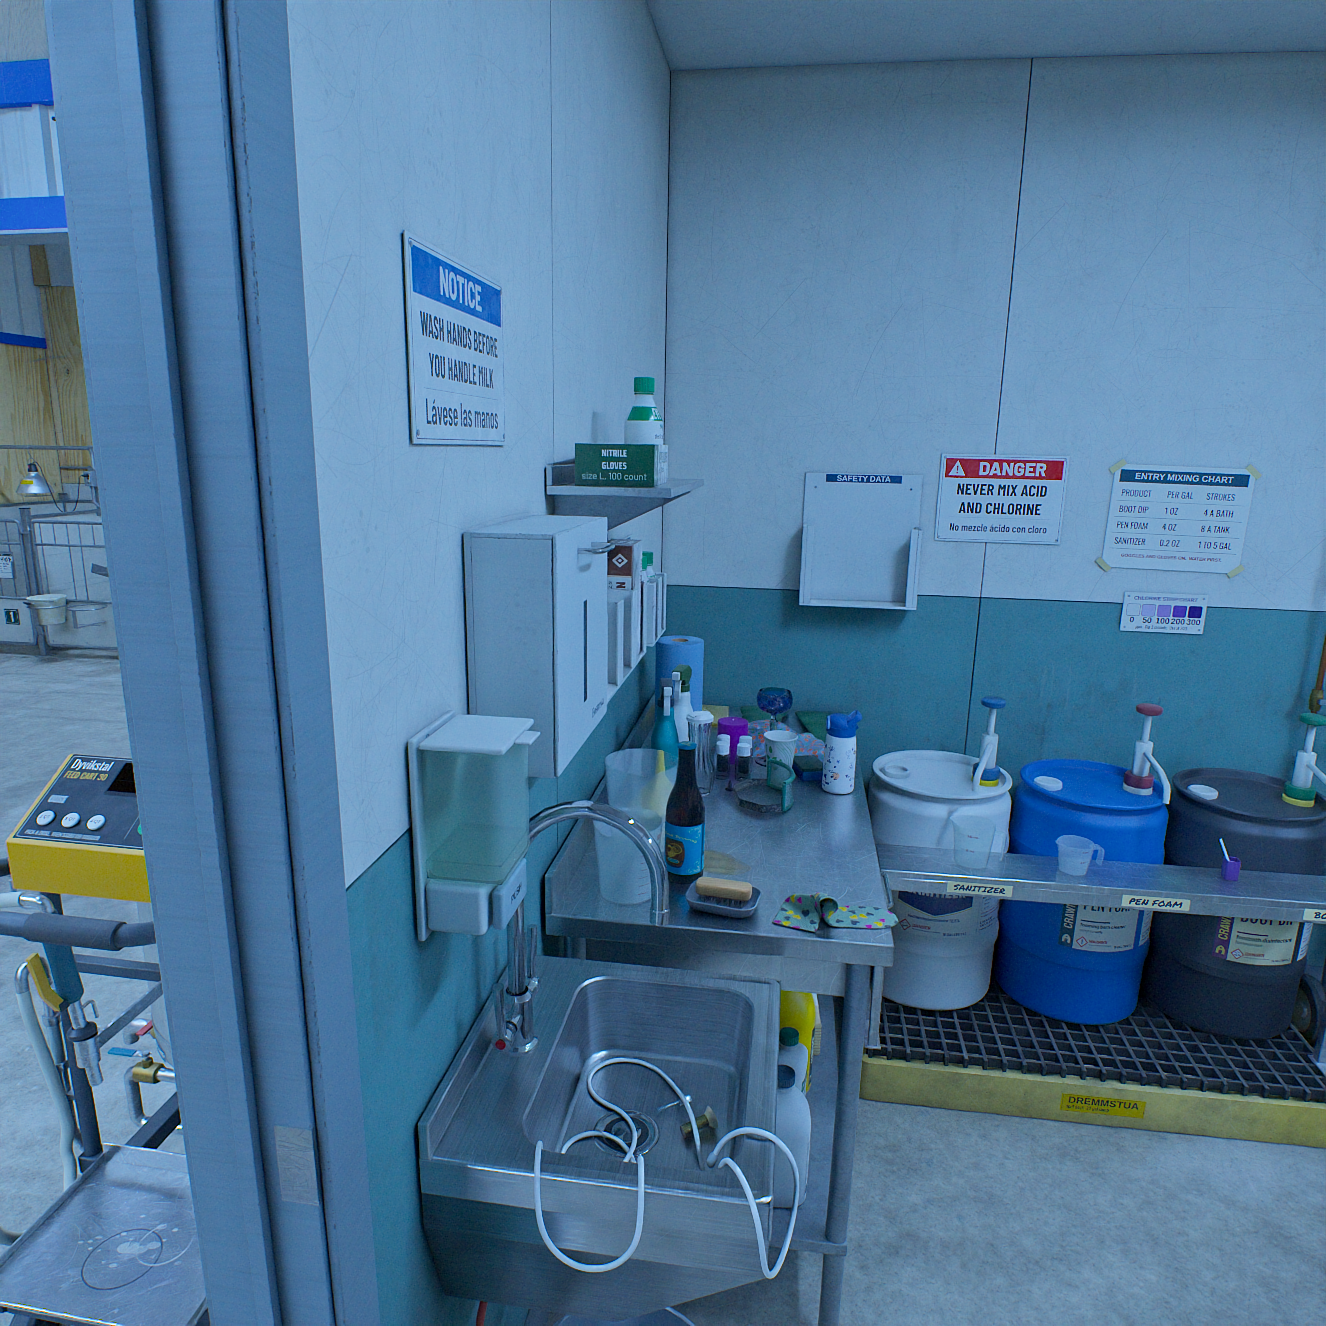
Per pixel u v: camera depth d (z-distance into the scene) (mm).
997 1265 1847
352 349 787
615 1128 1239
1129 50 2200
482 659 1100
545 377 1384
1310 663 2494
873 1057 2460
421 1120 1017
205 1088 789
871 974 1566
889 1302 1763
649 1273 1025
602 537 1301
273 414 652
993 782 2437
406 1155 999
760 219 2442
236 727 700
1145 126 2257
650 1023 1389
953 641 2627
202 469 654
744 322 2510
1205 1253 1877
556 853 1610
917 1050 2307
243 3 589
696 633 2737
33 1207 1938
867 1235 1917
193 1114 798
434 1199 1036
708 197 2449
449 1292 1125
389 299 852
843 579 2626
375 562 853
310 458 706
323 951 767
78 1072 1681
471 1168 1015
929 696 2675
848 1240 1904
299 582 700
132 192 603
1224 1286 1800
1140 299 2350
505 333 1188
